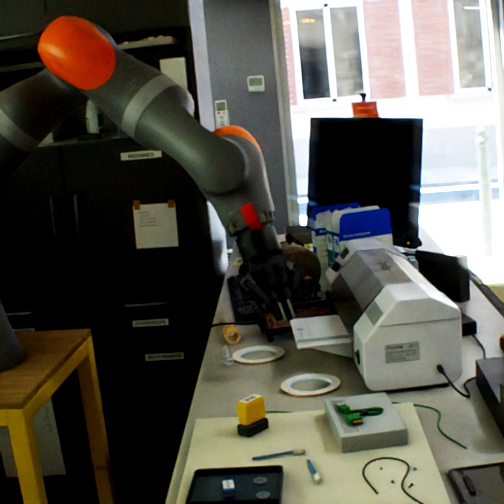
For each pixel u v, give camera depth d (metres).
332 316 1.825
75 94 1.738
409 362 1.508
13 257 2.622
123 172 2.556
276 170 4.357
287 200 4.385
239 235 1.608
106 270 2.619
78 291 2.648
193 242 2.592
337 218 2.065
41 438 2.744
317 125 2.636
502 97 4.312
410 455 1.227
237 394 1.592
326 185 2.609
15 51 2.644
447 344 1.503
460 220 8.454
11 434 1.607
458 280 2.029
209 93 2.932
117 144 2.539
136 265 2.613
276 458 1.265
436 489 1.115
